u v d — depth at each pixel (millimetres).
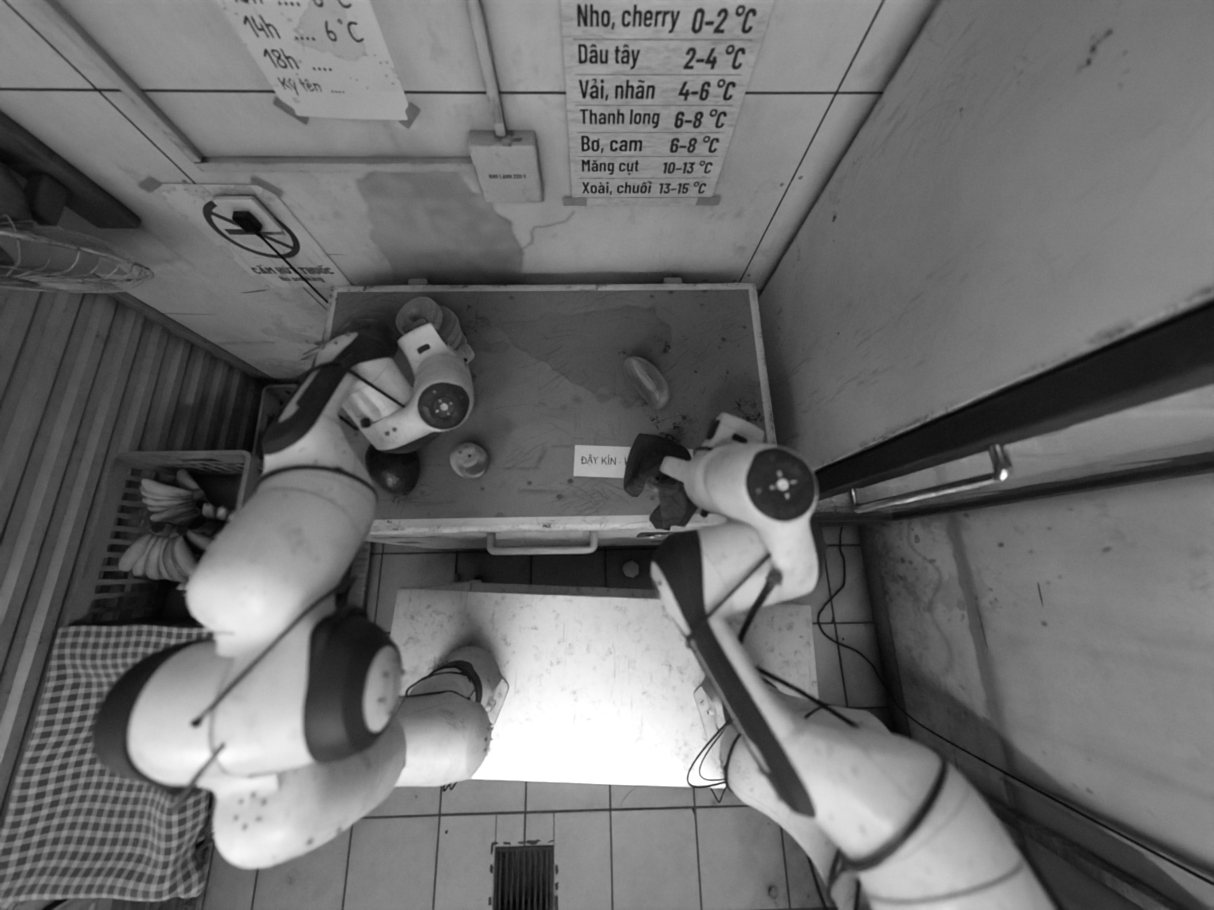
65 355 1103
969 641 1237
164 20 602
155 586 1231
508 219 951
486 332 988
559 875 1430
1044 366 444
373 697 349
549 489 895
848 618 1653
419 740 577
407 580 1665
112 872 883
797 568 422
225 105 711
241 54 642
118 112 720
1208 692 759
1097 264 397
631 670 955
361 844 1444
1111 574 897
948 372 562
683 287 1027
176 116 727
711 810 1484
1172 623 804
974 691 1223
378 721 356
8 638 981
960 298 542
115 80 657
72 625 1007
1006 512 1120
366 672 349
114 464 1099
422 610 982
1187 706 786
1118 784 892
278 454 433
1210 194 325
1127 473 808
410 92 696
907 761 315
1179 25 341
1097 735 927
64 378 1100
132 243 1002
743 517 425
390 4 588
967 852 278
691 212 942
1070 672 977
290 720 322
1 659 969
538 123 748
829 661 1613
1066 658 984
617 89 693
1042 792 1011
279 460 430
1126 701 875
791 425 1005
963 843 281
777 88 701
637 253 1062
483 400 944
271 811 348
